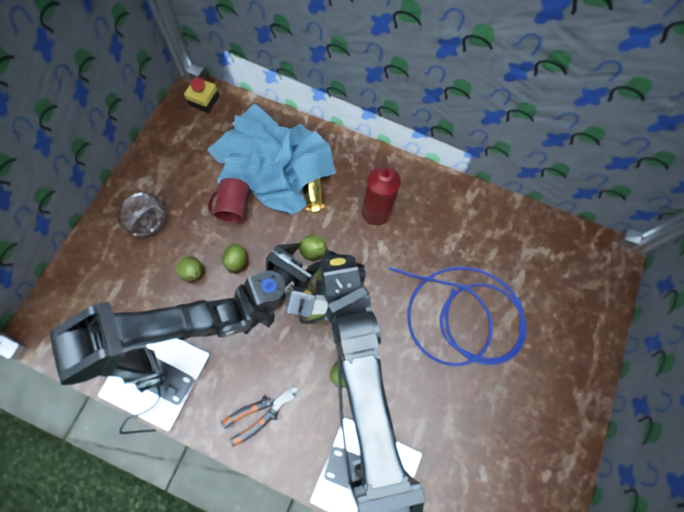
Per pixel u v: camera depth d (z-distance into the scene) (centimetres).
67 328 71.4
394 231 124.1
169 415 106.5
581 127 98.2
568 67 86.8
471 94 103.0
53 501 169.2
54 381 183.5
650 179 103.2
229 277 119.4
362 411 63.9
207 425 107.2
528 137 107.4
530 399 109.8
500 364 112.5
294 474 103.9
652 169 100.3
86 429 177.6
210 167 130.3
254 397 109.4
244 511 168.6
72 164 114.1
